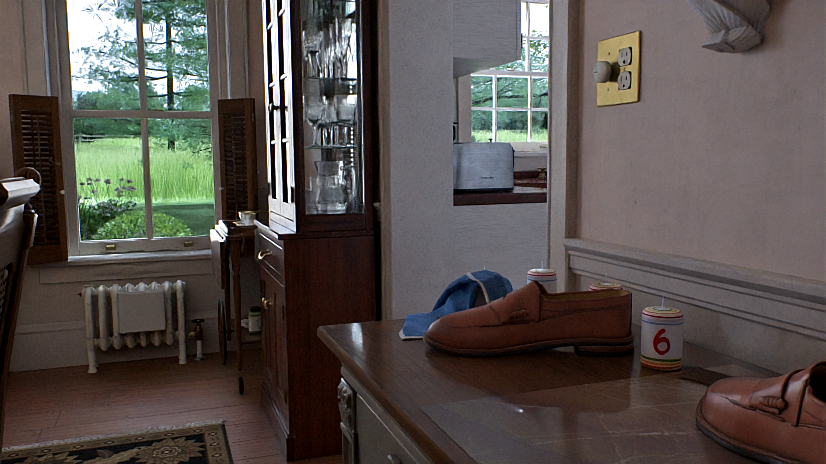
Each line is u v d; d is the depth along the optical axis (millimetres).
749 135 943
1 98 3447
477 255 2616
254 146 3678
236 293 3144
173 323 3803
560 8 1339
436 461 666
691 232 1055
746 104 946
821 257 849
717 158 999
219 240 3127
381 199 2444
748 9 901
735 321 981
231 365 3637
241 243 3137
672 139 1084
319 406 2483
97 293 3541
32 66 3463
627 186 1193
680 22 1056
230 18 3752
